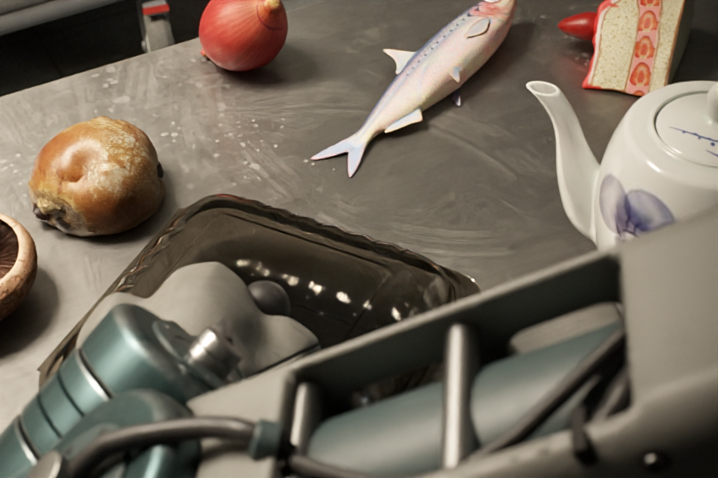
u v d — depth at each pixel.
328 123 1.162
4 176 1.137
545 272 0.341
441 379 0.947
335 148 1.132
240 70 1.204
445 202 1.080
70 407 0.440
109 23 2.839
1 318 0.986
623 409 0.301
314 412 0.367
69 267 1.052
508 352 0.360
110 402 0.400
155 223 1.083
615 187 0.908
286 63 1.229
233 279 0.609
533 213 1.065
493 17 1.197
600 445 0.298
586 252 1.030
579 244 1.037
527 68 1.202
